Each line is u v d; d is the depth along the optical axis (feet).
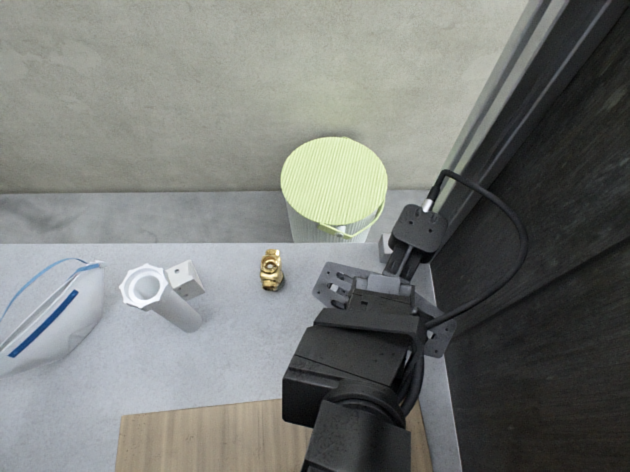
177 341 1.673
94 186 4.868
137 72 3.297
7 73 3.273
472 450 1.379
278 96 3.583
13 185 4.802
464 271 1.444
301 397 0.640
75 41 3.015
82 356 1.636
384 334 0.743
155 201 4.967
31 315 1.450
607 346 0.748
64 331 1.520
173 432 1.486
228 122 3.880
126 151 4.255
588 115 0.797
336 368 0.643
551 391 0.924
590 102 0.791
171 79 3.374
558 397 0.898
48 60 3.166
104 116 3.761
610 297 0.740
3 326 1.686
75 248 1.863
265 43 3.073
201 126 3.923
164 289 1.228
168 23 2.898
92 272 1.551
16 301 1.738
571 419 0.853
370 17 2.895
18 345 1.390
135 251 1.862
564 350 0.876
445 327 1.193
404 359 0.763
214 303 1.753
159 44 3.057
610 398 0.741
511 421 1.109
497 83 0.946
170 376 1.607
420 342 0.692
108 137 4.039
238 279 1.808
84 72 3.283
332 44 3.097
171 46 3.076
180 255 1.858
